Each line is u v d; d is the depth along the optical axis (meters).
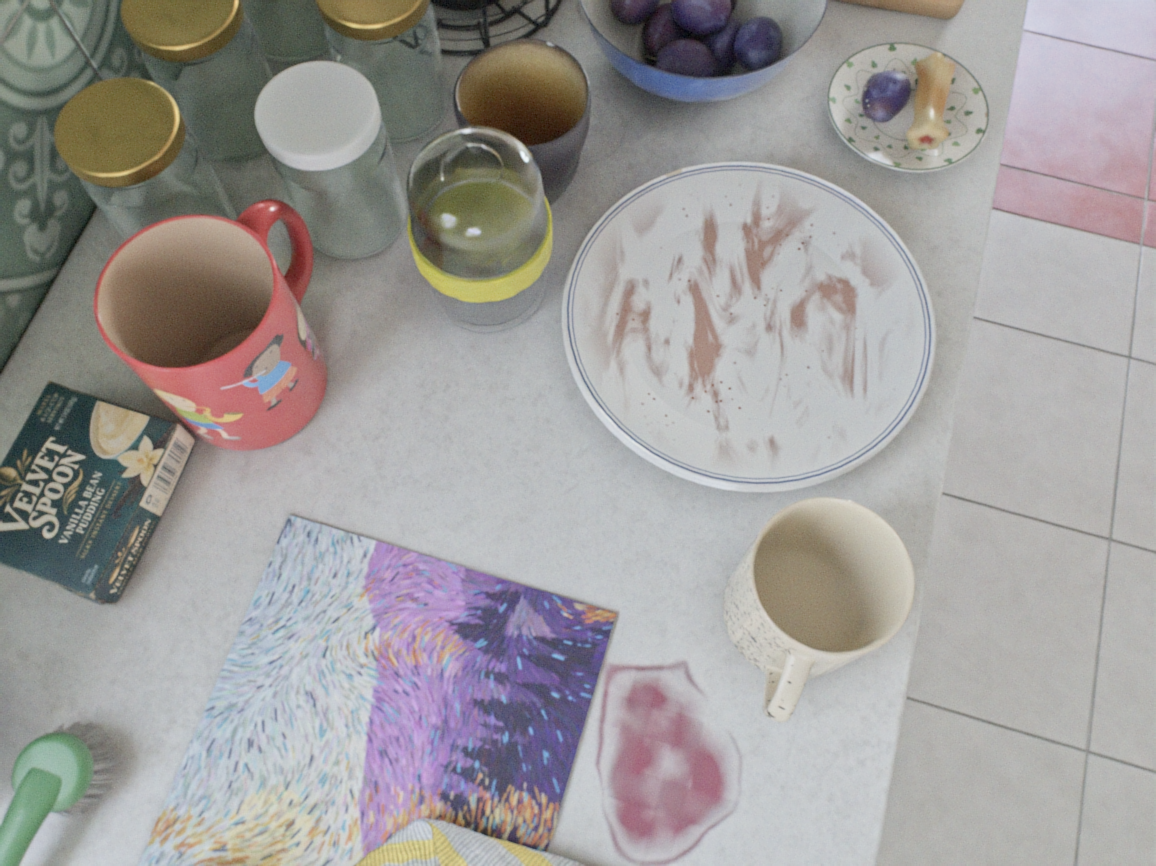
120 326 0.536
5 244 0.611
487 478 0.610
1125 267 1.707
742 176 0.664
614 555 0.592
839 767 0.548
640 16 0.697
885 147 0.693
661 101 0.718
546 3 0.705
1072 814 1.378
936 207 0.686
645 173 0.695
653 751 0.550
